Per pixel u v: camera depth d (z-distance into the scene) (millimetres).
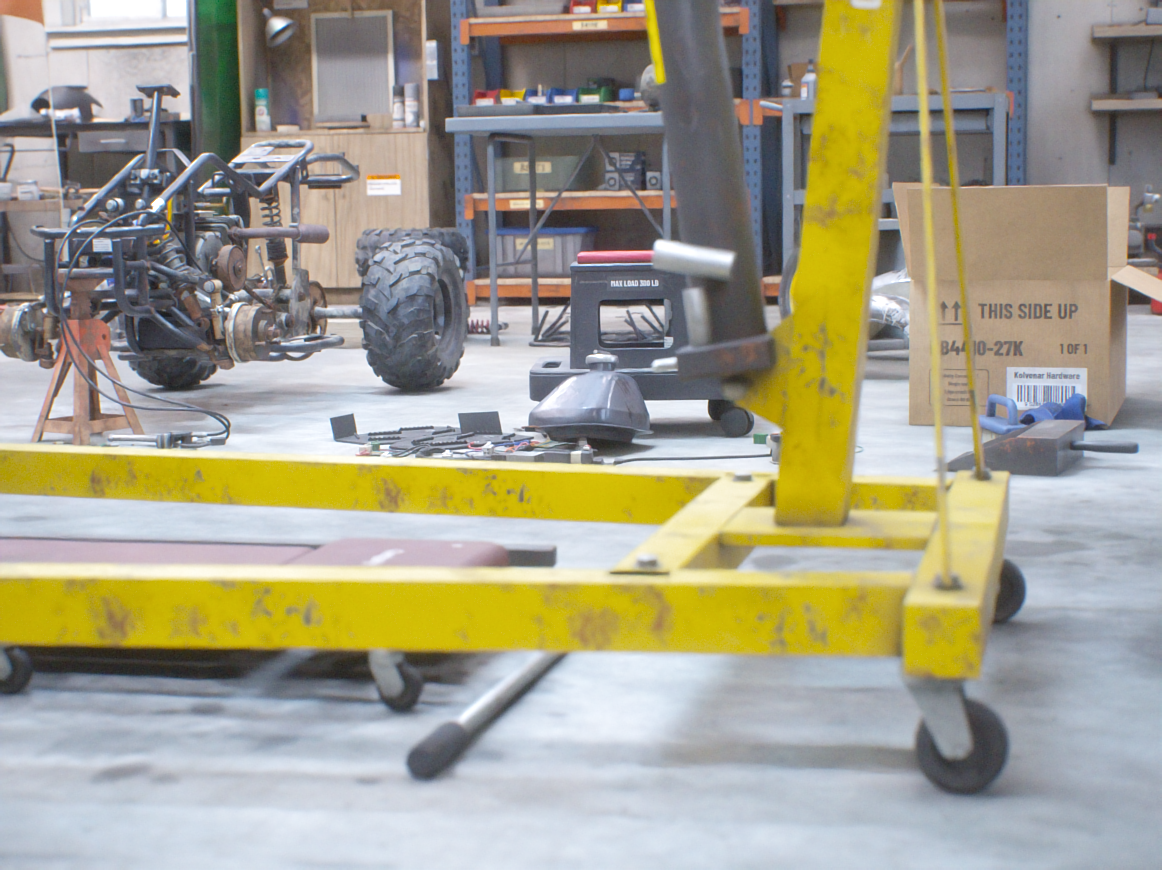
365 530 2801
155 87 4133
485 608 1599
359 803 1537
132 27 9247
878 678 1902
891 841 1426
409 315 4620
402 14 8805
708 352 1792
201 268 4086
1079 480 3162
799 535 1797
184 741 1722
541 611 1592
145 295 3930
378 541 2108
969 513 1890
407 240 4735
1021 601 2117
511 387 4862
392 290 4638
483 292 8423
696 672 1938
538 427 3540
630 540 2683
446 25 8773
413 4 8786
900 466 3356
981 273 3847
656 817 1490
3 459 2511
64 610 1651
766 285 8106
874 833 1444
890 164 8473
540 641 1596
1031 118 8299
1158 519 2780
